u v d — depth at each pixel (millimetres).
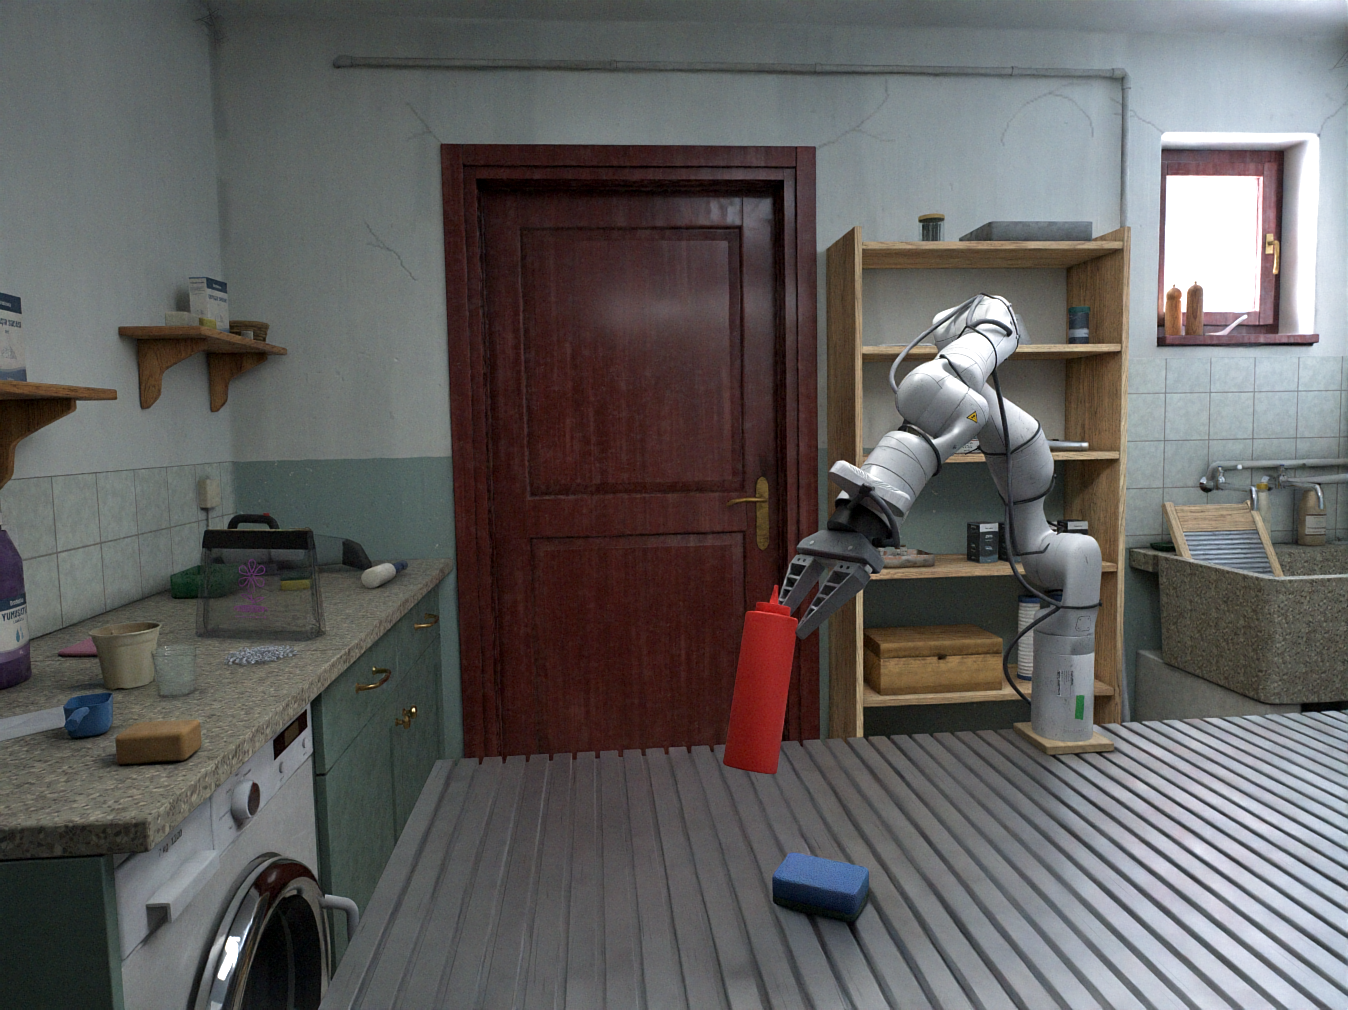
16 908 833
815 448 2651
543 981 832
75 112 1798
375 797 1852
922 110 2617
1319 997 784
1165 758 1350
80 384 1793
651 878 1020
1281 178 2873
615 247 2681
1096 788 1261
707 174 2575
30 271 1643
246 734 1075
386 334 2531
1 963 836
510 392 2682
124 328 1932
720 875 1024
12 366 1431
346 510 2560
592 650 2770
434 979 838
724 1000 817
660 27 2534
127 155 1994
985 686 2490
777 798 1234
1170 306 2790
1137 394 2734
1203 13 2538
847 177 2614
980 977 824
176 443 2194
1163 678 2662
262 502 2538
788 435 2655
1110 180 2682
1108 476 2495
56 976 842
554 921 934
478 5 2407
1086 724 1389
